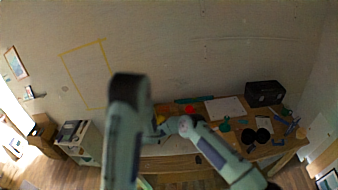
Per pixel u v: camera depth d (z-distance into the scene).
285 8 0.765
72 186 1.517
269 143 0.855
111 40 1.065
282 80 1.234
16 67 1.145
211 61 1.171
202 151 0.455
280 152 0.771
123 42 1.080
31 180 1.547
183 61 1.184
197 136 0.481
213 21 0.947
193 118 0.520
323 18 0.689
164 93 1.409
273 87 1.074
